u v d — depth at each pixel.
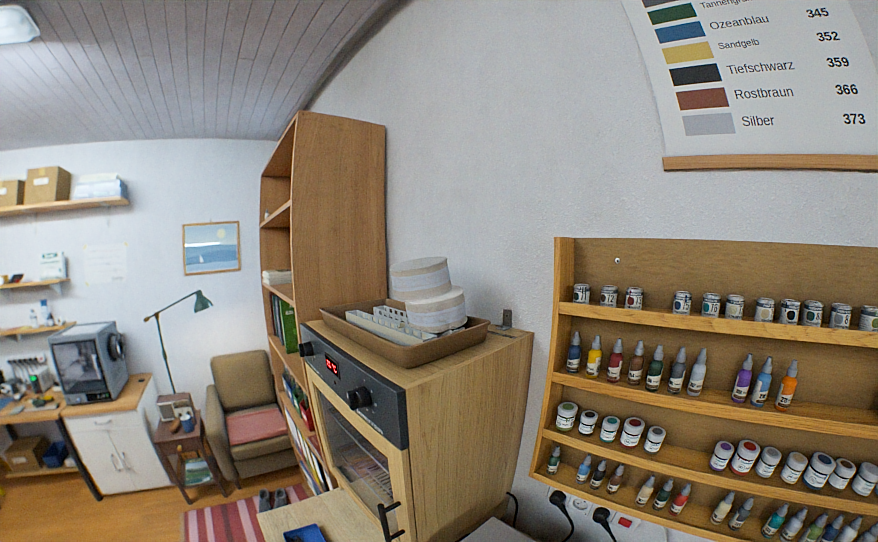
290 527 0.526
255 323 2.106
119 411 0.895
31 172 0.547
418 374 0.398
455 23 0.635
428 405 0.380
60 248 0.874
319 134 0.764
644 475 0.346
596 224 0.452
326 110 1.396
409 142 0.841
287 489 1.427
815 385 0.125
